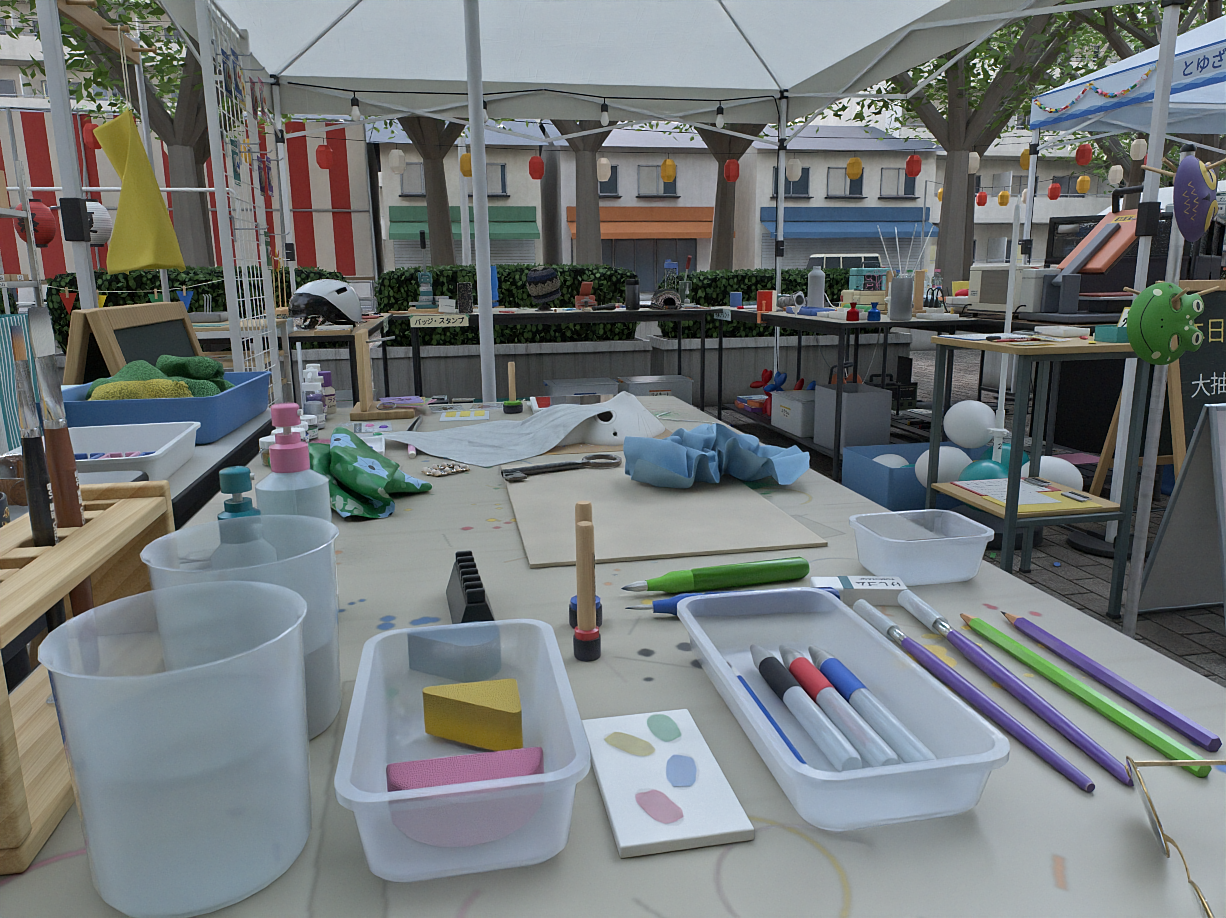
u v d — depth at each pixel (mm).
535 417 1114
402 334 5443
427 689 378
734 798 328
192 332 1758
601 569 599
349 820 326
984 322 3496
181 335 1706
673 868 297
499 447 1017
